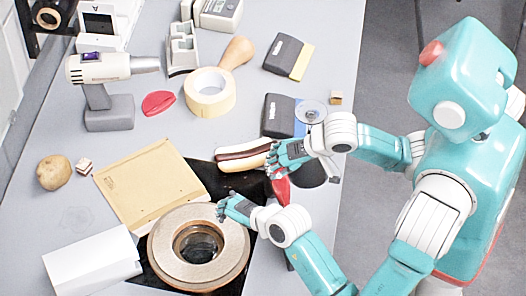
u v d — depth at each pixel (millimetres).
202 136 1993
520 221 2923
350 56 2159
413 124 3206
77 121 2024
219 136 1993
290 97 2041
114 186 1887
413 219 1259
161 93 2063
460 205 1282
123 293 1729
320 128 1540
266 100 2019
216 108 2008
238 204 1504
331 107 2049
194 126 2012
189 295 1727
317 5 2281
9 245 1800
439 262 1453
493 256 2833
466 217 1305
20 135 1956
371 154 1547
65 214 1853
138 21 2244
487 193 1280
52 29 1849
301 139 1575
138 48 2179
